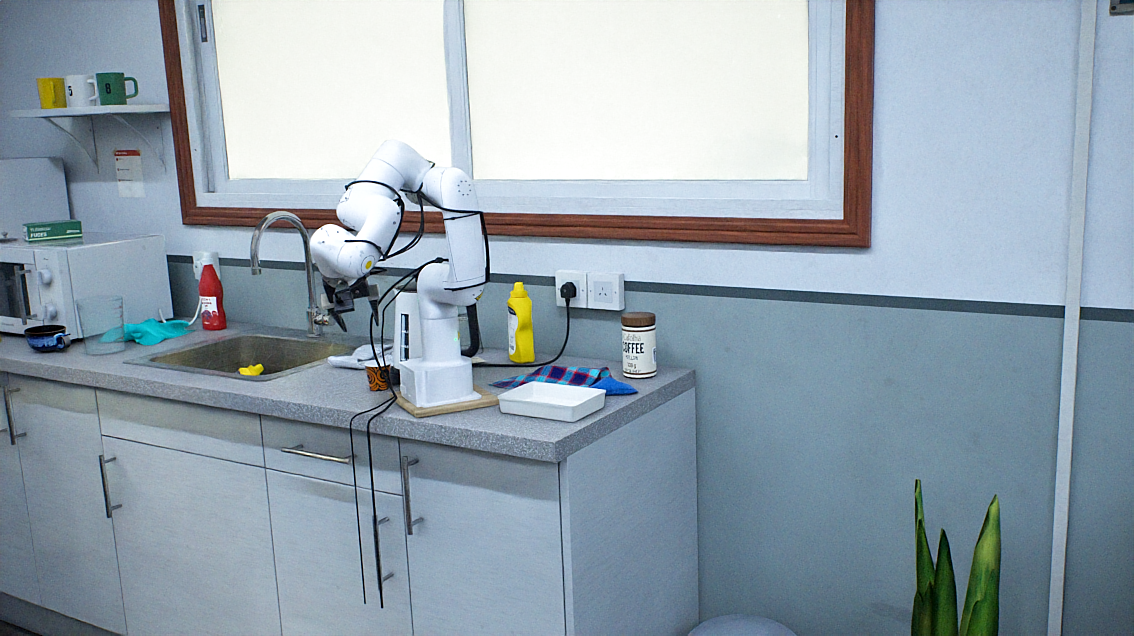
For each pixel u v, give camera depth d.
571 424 2.060
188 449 2.594
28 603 3.261
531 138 2.616
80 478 2.866
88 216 3.571
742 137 2.327
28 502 3.028
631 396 2.242
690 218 2.387
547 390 2.239
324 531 2.390
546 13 2.528
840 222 2.209
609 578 2.171
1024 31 1.970
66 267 2.983
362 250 1.989
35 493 2.999
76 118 3.506
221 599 2.638
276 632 2.548
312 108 3.026
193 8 3.182
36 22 3.522
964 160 2.068
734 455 2.455
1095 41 1.912
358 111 2.938
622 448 2.178
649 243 2.468
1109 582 2.074
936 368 2.173
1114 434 2.019
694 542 2.518
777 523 2.430
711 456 2.487
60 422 2.866
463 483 2.144
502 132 2.658
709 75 2.341
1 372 2.974
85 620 2.987
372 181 2.045
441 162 2.820
